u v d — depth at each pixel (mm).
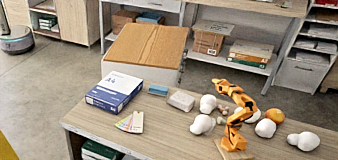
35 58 3861
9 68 3693
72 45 4098
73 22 3711
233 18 3210
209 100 1412
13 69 3668
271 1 2509
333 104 2809
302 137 1200
